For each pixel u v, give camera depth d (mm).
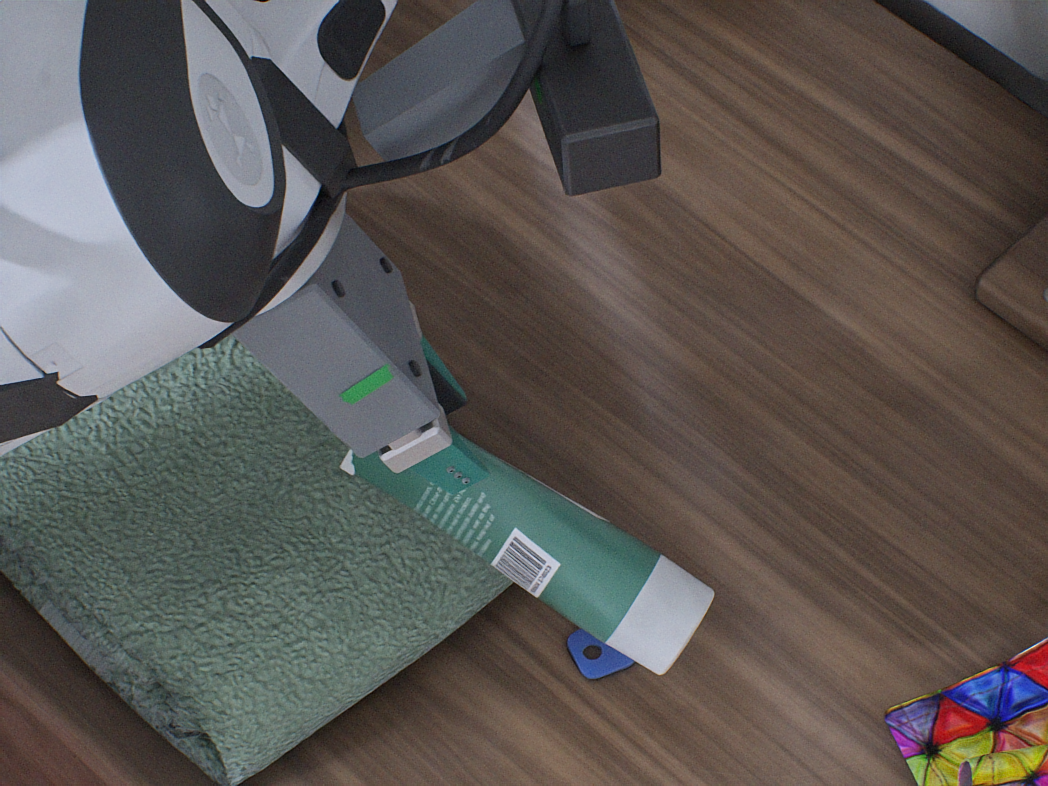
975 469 1187
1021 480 1184
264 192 818
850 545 1169
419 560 1129
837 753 1120
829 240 1250
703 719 1129
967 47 1334
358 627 1116
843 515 1177
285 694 1104
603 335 1227
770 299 1234
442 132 941
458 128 941
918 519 1175
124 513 1137
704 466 1191
